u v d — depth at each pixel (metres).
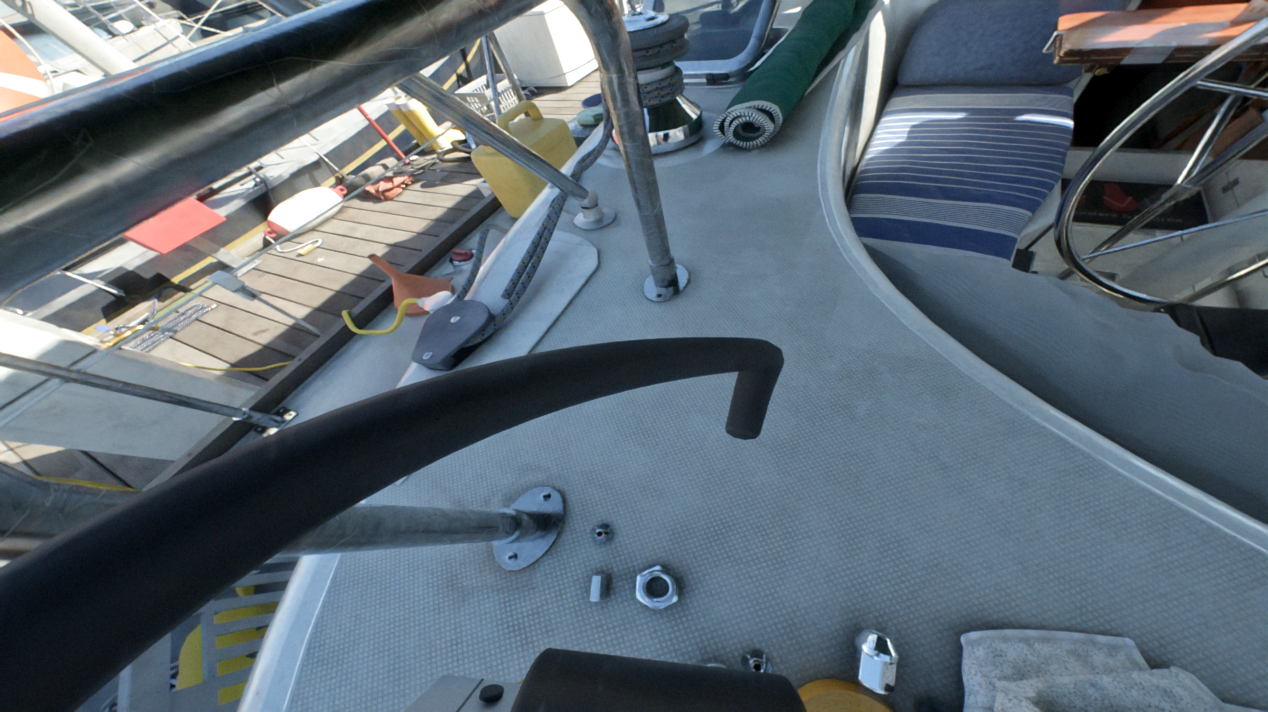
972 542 0.274
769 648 0.255
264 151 0.103
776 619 0.264
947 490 0.296
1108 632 0.236
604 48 0.236
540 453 0.366
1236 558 0.248
